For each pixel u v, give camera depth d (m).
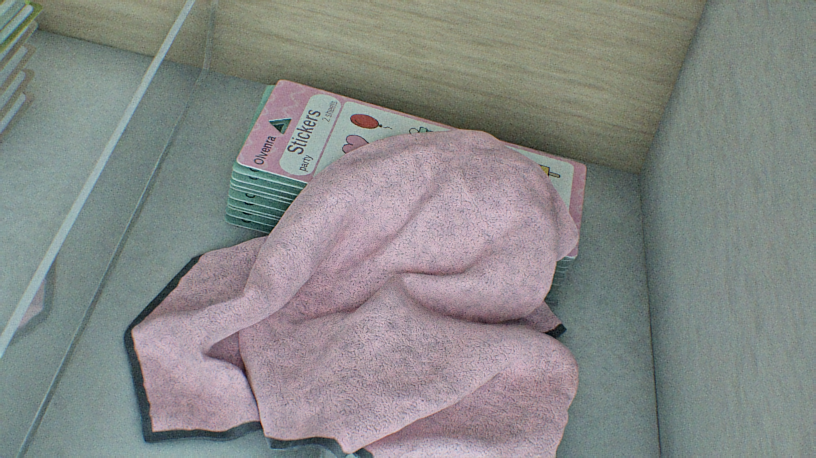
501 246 0.643
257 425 0.573
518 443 0.555
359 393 0.554
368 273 0.648
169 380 0.590
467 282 0.629
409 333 0.594
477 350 0.588
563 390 0.593
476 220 0.651
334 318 0.611
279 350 0.602
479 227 0.651
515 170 0.664
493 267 0.633
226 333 0.594
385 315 0.591
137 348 0.601
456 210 0.649
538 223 0.644
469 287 0.629
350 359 0.573
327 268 0.670
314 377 0.574
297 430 0.554
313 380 0.572
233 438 0.570
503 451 0.549
